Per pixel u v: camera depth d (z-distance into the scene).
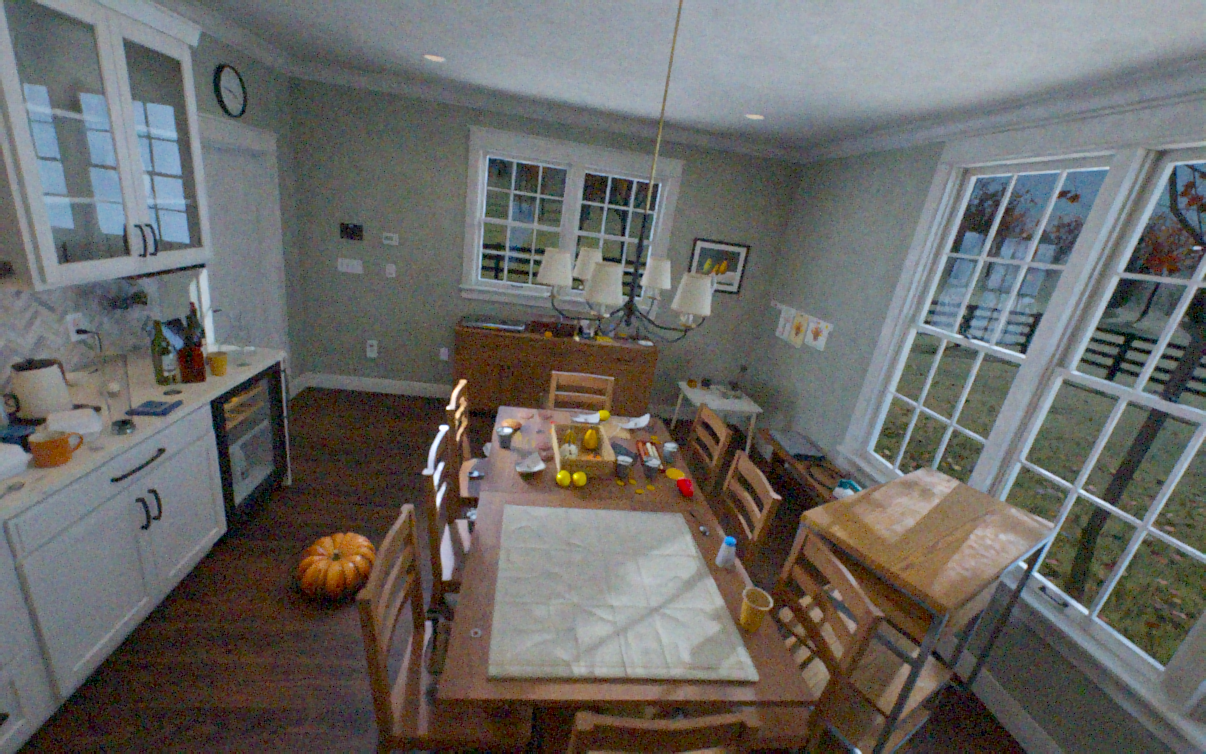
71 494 1.576
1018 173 2.464
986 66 1.986
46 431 1.574
